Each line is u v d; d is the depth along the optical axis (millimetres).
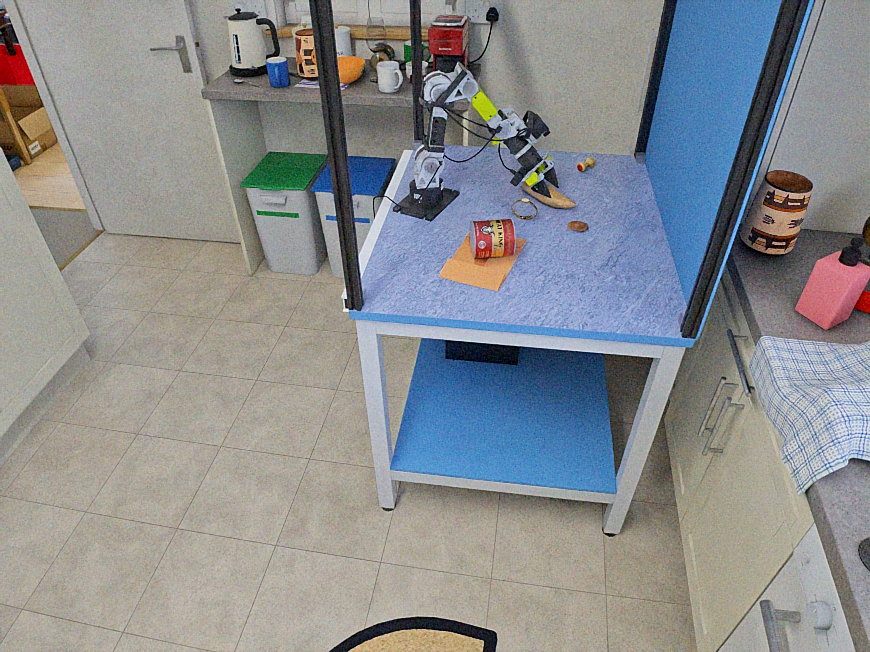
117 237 3179
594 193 1776
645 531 1834
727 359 1444
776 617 957
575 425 1861
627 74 2425
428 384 2003
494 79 2528
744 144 997
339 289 2800
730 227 1098
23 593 1682
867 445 909
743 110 1090
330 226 2666
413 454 1783
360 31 2475
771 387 1076
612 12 2286
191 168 2852
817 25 1203
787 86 1292
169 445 2105
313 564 1763
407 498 1937
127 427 2168
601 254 1528
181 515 1889
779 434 1040
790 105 1315
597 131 2598
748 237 1361
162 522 1869
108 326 2610
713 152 1249
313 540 1823
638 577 1720
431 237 1595
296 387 2320
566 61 2433
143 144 2808
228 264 2968
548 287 1422
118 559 1770
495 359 2064
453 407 1924
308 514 1893
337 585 1713
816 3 1179
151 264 2977
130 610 1651
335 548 1803
